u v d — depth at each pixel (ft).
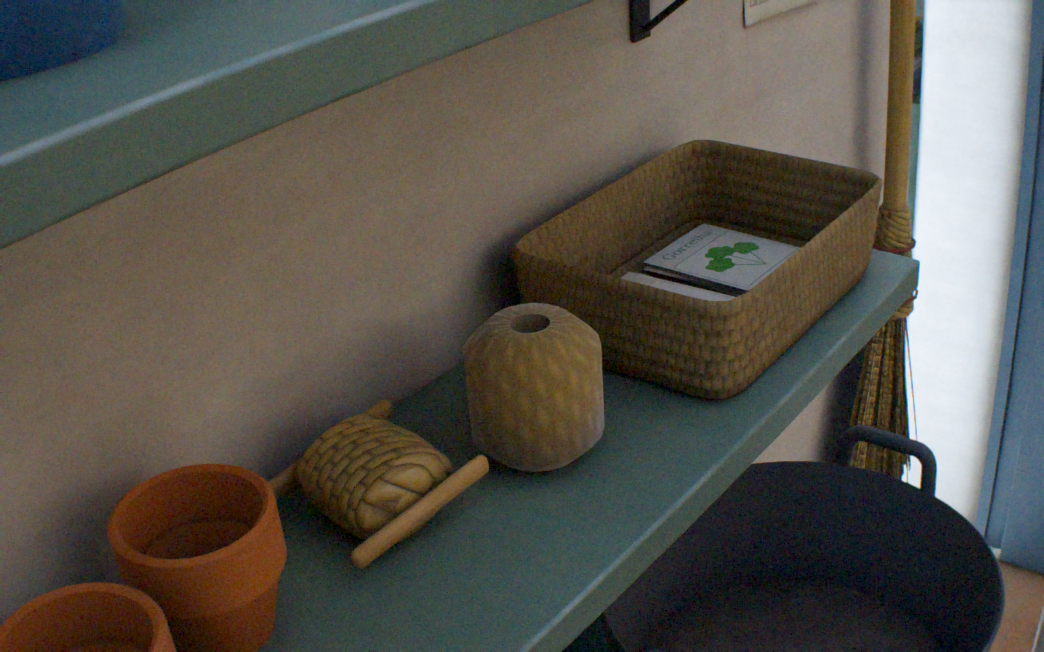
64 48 1.186
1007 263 7.516
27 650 1.578
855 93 4.038
